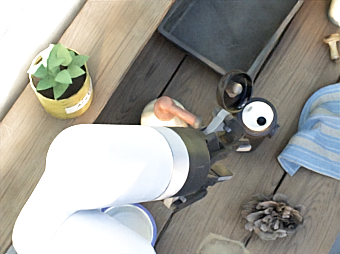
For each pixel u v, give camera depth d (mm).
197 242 1252
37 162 1064
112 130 573
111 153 547
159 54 1353
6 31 991
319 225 1266
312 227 1265
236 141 757
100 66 1111
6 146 1070
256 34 1365
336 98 1333
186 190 666
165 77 1340
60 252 558
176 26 1366
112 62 1114
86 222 567
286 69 1351
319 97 1331
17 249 595
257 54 1350
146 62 1348
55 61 951
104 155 543
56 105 1011
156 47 1357
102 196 549
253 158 1299
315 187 1286
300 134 1275
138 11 1140
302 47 1365
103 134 556
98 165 541
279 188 1284
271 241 1256
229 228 1260
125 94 1328
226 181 1285
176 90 1333
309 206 1276
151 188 603
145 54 1352
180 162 632
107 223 569
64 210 572
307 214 1271
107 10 1139
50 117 1085
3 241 1029
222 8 1379
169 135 638
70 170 555
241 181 1286
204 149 675
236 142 755
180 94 1331
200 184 679
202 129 704
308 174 1293
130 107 1321
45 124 1082
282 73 1349
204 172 673
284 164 1291
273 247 1253
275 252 1250
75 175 551
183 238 1253
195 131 691
